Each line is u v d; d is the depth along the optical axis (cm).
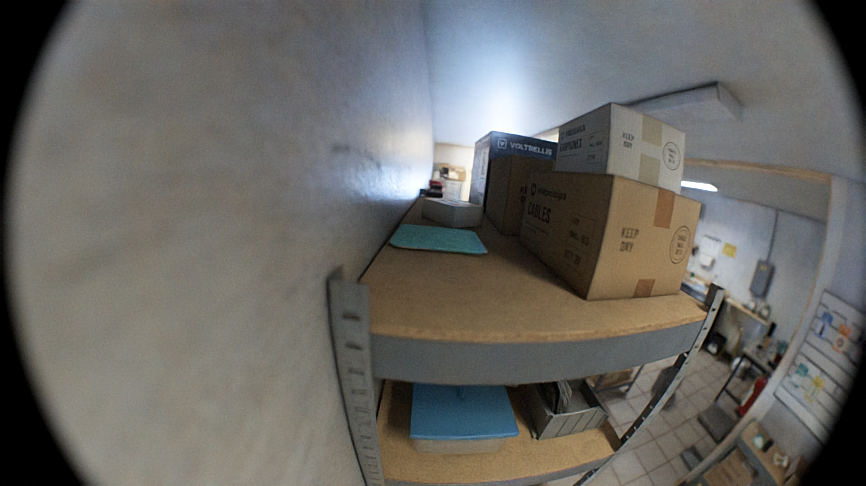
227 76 6.9
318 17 12.1
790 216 101.6
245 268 10.5
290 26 9.8
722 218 242.2
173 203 5.6
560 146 51.9
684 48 35.7
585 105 115.6
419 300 28.6
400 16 33.8
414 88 68.4
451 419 39.8
